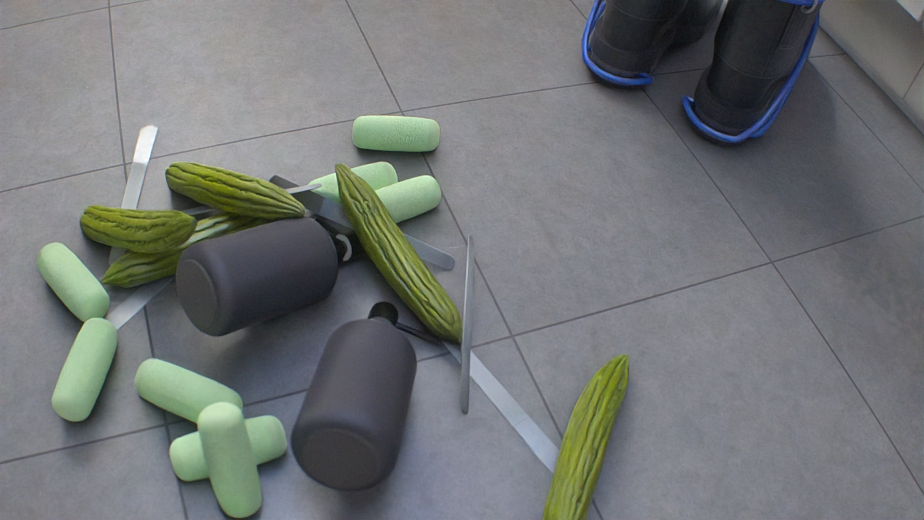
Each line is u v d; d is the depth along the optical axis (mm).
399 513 588
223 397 591
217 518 565
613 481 625
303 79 890
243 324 607
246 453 540
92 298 632
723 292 766
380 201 717
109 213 671
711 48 1042
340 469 531
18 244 696
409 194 752
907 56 996
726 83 857
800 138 943
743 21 800
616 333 719
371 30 964
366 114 864
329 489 593
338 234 717
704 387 693
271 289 611
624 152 877
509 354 691
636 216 816
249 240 613
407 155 830
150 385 591
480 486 610
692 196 847
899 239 853
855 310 774
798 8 761
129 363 636
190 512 564
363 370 556
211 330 599
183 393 588
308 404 535
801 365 721
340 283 717
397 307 708
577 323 721
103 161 775
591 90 941
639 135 900
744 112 868
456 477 613
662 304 747
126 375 628
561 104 916
